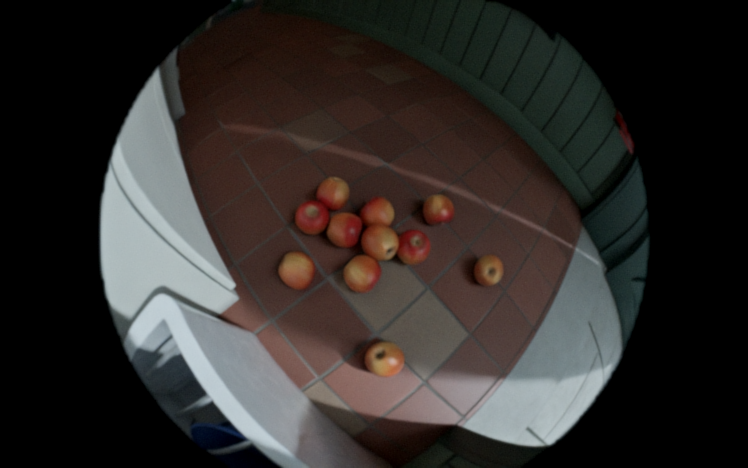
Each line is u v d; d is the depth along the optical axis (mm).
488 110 951
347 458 247
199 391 351
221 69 864
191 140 650
